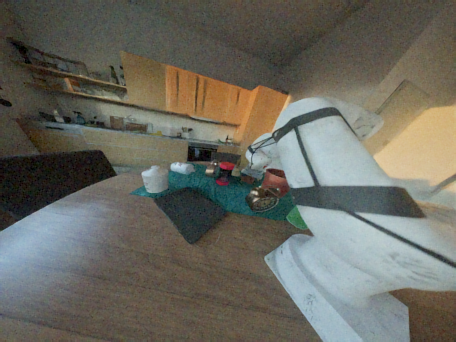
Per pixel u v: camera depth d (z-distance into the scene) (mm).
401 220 62
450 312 184
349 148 87
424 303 191
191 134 2308
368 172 76
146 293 155
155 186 374
